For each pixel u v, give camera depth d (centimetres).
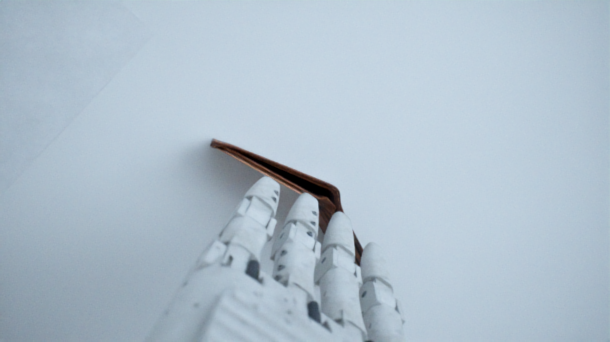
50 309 21.8
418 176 26.4
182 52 22.1
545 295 29.9
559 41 28.0
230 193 23.5
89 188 21.7
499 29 26.8
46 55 20.5
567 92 28.6
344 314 11.5
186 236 23.2
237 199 23.7
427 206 26.8
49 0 20.3
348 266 14.9
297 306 10.0
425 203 26.7
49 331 21.9
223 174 23.3
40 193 21.1
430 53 25.7
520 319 29.6
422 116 26.0
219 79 22.7
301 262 12.4
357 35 24.4
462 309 28.3
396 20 24.9
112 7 21.0
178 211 22.9
